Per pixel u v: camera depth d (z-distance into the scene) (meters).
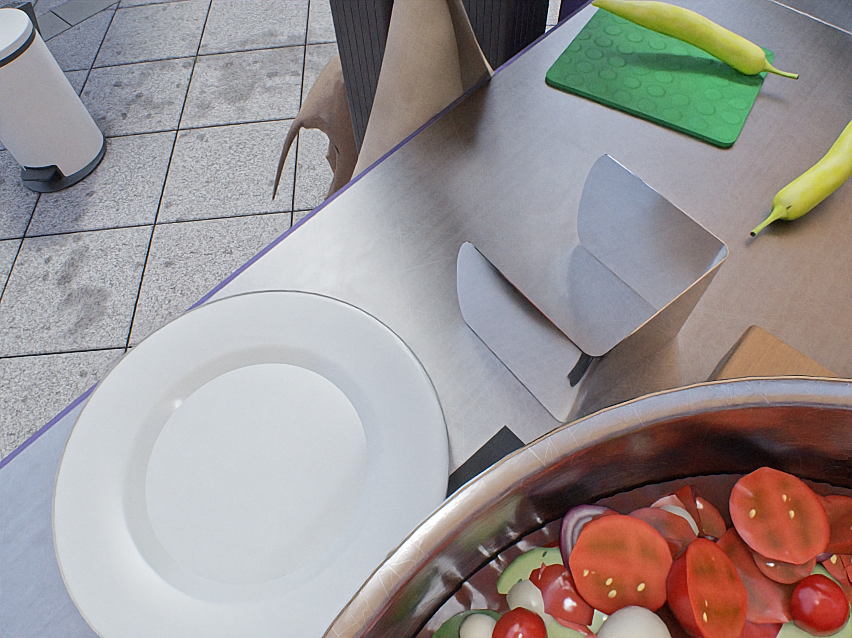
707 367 0.357
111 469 0.323
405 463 0.318
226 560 0.303
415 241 0.419
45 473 0.338
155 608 0.283
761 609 0.173
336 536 0.308
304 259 0.414
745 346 0.309
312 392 0.353
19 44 1.411
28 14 1.539
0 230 1.629
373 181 0.452
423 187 0.446
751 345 0.309
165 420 0.346
